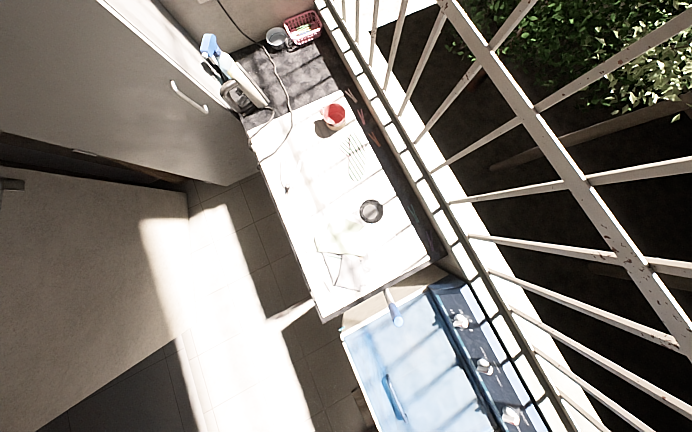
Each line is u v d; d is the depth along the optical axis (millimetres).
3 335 752
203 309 1586
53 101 613
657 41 207
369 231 880
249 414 1449
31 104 595
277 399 1467
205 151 1160
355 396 1459
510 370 714
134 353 1127
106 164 1379
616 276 6874
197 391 1477
